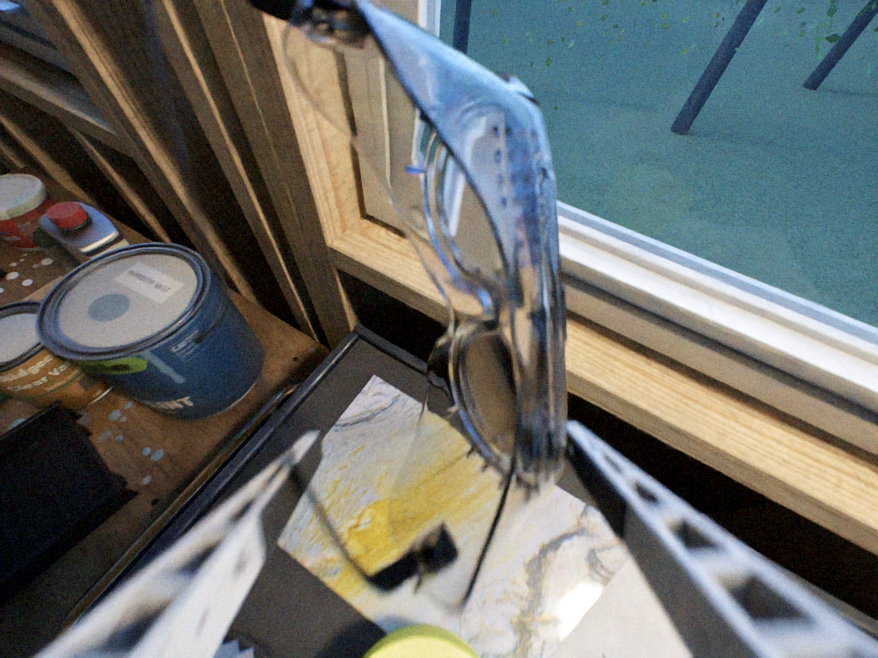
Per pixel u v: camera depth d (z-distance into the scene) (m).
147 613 0.057
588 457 0.095
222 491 0.319
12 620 0.377
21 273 0.634
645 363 0.331
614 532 0.081
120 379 0.394
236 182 0.401
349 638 0.269
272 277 0.758
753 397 0.319
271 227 0.450
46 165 0.822
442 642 0.235
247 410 0.523
